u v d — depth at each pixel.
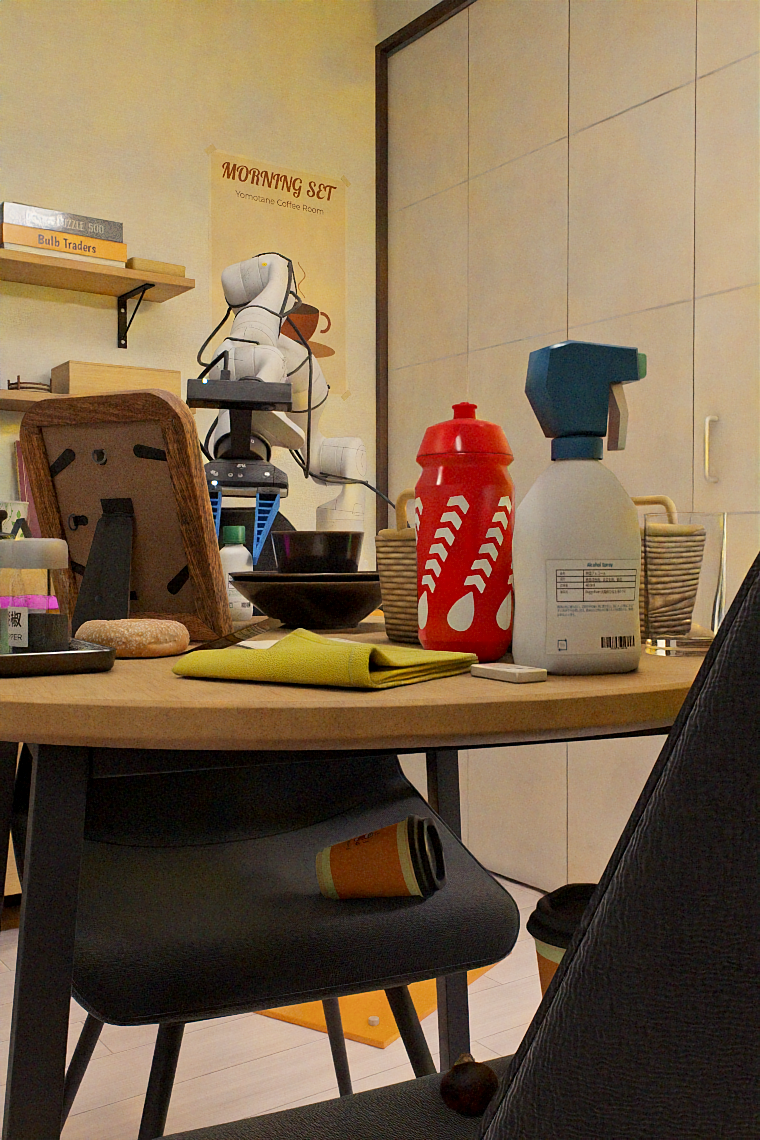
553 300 2.504
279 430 1.378
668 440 2.236
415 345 2.933
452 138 2.798
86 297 2.573
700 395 2.170
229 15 2.779
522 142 2.585
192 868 1.206
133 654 0.814
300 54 2.899
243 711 0.581
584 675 0.703
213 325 2.760
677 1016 0.290
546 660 0.698
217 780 1.337
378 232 3.028
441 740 0.597
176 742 0.588
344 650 0.628
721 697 0.287
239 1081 1.659
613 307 2.355
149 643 0.816
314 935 0.985
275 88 2.857
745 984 0.287
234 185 2.790
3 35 2.460
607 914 0.297
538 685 0.650
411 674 0.660
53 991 0.642
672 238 2.224
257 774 1.355
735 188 2.101
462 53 2.763
